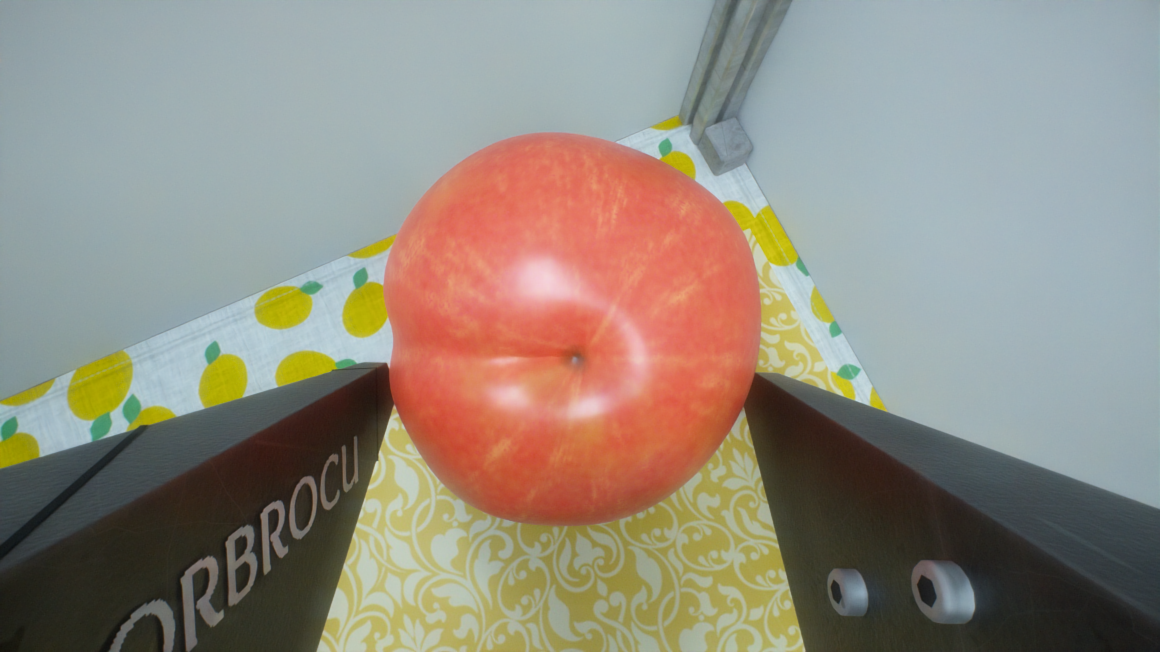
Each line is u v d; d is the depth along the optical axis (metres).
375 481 0.246
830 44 0.194
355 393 0.101
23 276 0.184
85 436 0.248
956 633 0.056
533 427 0.092
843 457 0.080
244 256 0.231
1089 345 0.153
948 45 0.153
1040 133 0.140
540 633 0.235
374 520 0.242
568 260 0.087
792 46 0.213
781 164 0.254
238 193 0.194
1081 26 0.122
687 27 0.222
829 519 0.084
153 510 0.052
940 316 0.201
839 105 0.203
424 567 0.239
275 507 0.074
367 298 0.264
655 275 0.090
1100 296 0.144
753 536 0.246
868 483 0.073
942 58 0.157
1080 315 0.151
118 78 0.136
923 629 0.061
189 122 0.157
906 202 0.193
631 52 0.220
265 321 0.261
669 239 0.092
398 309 0.098
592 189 0.091
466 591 0.238
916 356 0.224
